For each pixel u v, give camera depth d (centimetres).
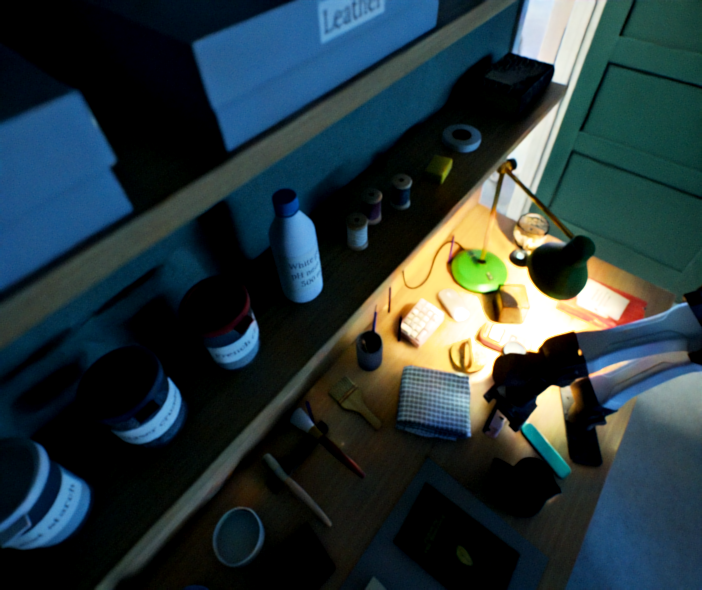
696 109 173.1
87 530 43.9
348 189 78.8
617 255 234.4
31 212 21.8
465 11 46.7
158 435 46.8
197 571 81.2
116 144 31.3
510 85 93.2
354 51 35.9
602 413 85.3
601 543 159.5
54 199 22.4
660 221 209.4
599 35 178.8
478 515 85.6
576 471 90.7
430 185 78.9
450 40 46.1
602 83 190.0
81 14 31.5
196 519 86.9
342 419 99.5
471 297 121.4
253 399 52.6
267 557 82.3
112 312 51.2
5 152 19.4
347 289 63.4
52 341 46.7
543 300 120.1
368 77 37.6
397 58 39.8
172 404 47.2
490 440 95.4
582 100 198.6
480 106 96.9
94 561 42.1
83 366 51.5
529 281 124.6
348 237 67.7
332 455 94.3
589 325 114.3
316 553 81.4
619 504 167.7
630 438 184.0
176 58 26.1
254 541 81.5
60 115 20.4
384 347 111.6
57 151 21.1
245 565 80.6
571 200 234.4
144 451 48.9
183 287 58.7
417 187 78.6
